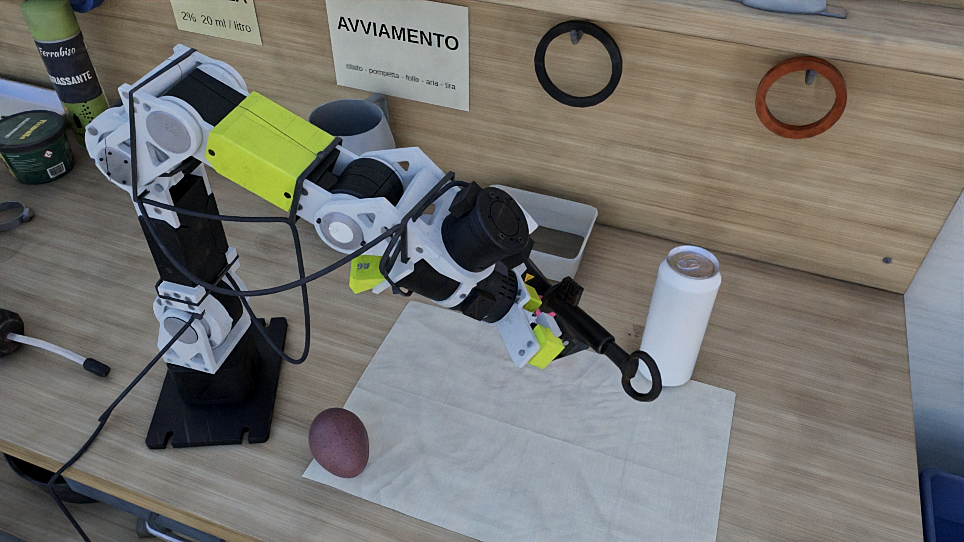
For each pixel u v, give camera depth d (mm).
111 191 1115
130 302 939
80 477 772
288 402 826
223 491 742
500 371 862
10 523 1420
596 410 822
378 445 784
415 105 1053
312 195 569
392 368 863
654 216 1030
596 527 718
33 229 1045
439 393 837
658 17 718
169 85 569
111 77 1239
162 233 649
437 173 600
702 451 784
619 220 1056
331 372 859
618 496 743
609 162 999
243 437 790
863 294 970
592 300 954
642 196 1016
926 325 1019
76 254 1007
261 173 564
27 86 1293
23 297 943
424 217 592
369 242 536
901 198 886
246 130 565
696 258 773
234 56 1113
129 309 930
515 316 641
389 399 829
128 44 1175
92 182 1131
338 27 1012
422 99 1040
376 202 541
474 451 780
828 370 872
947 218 910
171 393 821
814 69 792
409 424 804
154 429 785
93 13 1159
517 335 630
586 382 852
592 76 926
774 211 958
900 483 760
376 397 831
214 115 564
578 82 938
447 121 1051
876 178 881
